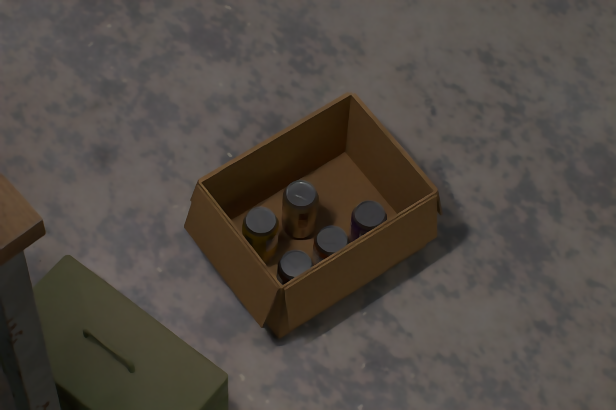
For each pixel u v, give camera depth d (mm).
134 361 2736
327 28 3292
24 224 2027
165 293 2990
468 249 3057
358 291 3006
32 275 2998
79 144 3138
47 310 2777
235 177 2944
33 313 2246
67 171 3108
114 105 3184
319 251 2913
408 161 2913
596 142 3183
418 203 2871
